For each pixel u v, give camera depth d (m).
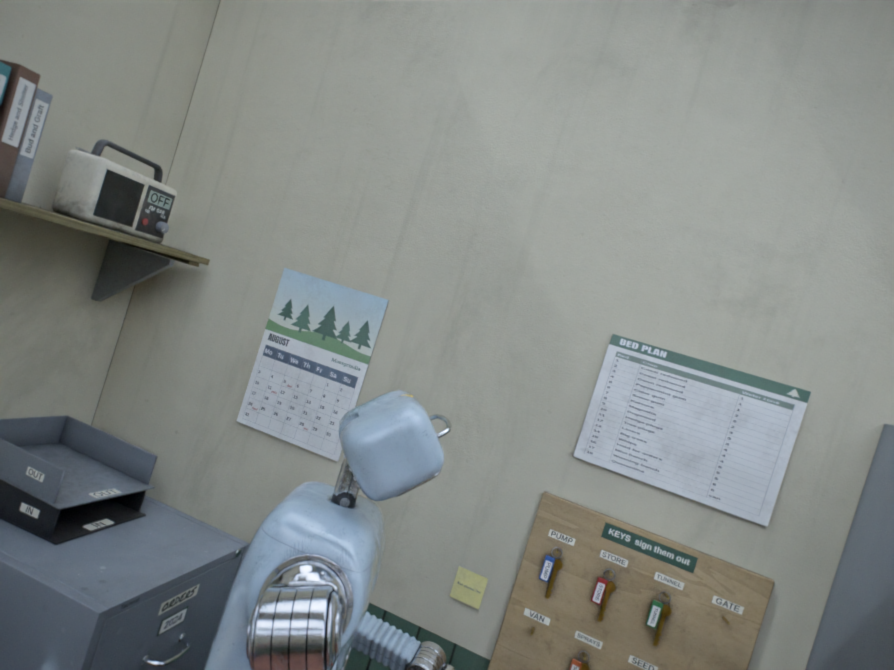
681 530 1.316
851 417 1.245
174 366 1.700
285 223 1.635
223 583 1.502
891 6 1.279
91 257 1.595
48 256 1.484
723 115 1.352
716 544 1.296
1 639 1.171
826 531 1.243
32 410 1.571
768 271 1.305
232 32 1.723
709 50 1.369
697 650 1.273
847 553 1.206
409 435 0.824
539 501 1.402
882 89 1.272
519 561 1.405
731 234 1.330
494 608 1.413
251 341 1.639
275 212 1.646
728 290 1.323
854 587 1.138
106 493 1.409
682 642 1.282
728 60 1.357
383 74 1.586
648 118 1.395
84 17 1.396
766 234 1.311
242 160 1.686
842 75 1.294
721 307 1.325
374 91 1.590
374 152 1.578
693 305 1.341
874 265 1.253
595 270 1.403
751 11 1.351
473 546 1.436
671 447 1.327
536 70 1.475
